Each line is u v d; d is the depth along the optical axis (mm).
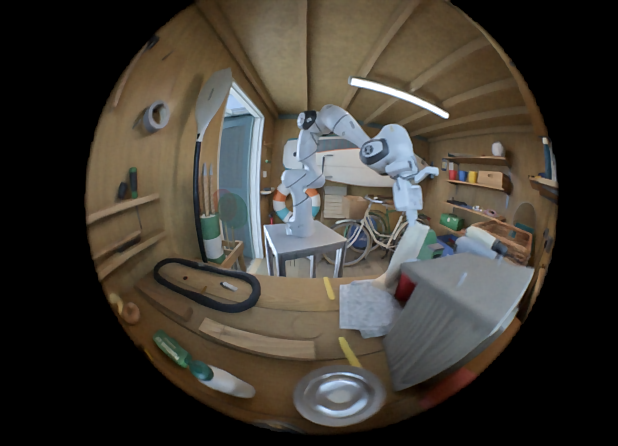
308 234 866
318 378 84
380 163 434
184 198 526
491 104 507
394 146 383
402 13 184
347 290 396
